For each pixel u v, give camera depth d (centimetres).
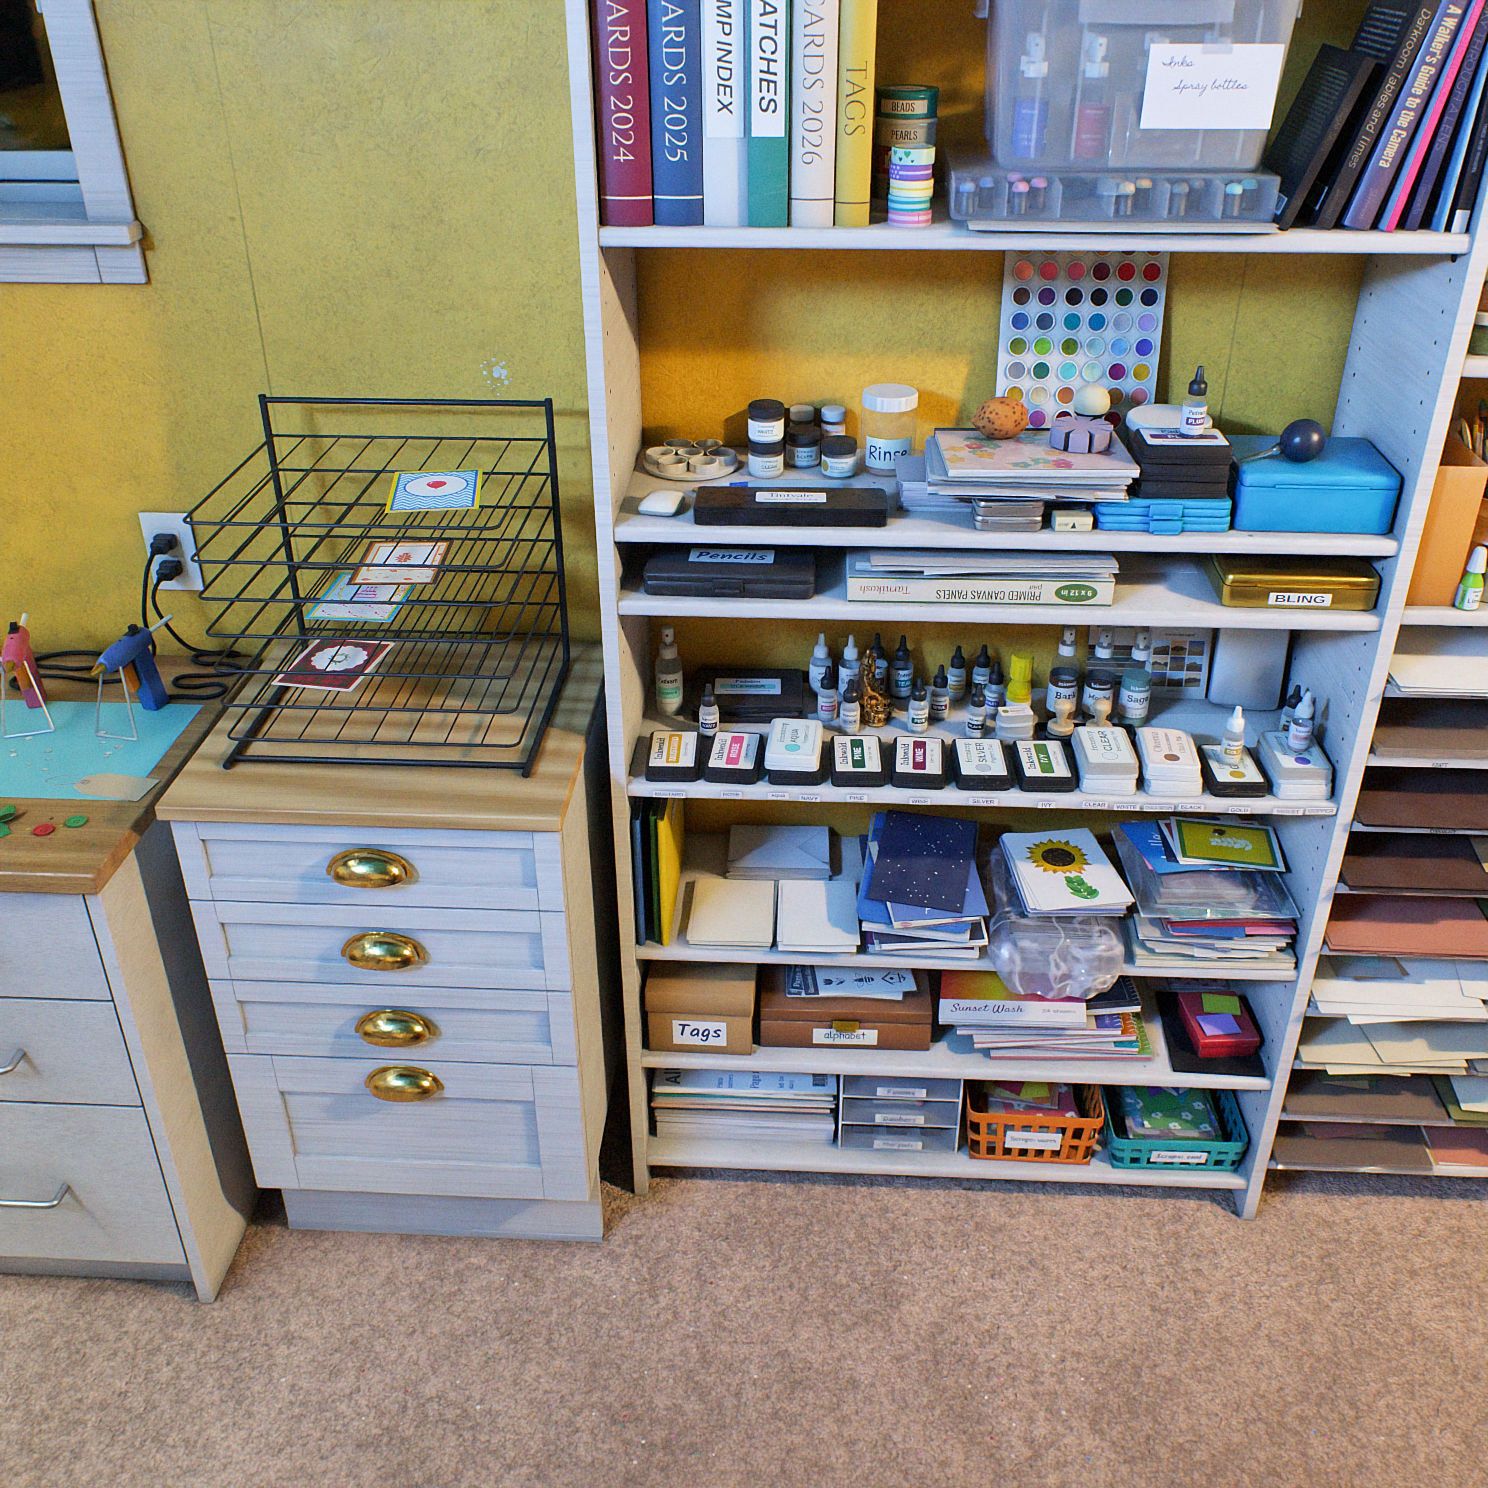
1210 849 197.2
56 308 185.9
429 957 179.1
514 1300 202.2
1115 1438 183.8
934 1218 214.5
